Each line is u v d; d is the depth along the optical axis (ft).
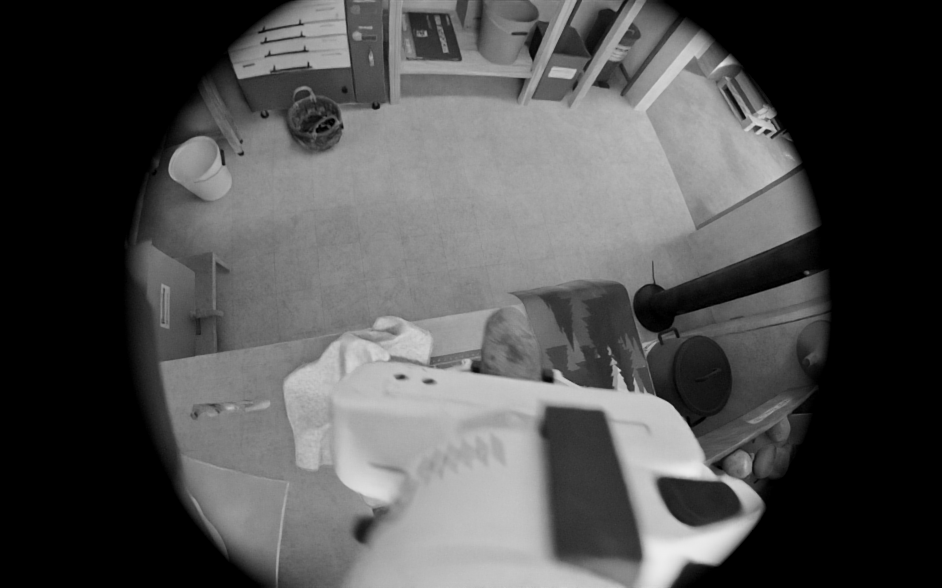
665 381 3.374
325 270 4.627
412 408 0.450
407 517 0.242
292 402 1.477
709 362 3.362
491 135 5.910
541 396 0.589
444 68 5.156
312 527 1.422
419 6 5.621
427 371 0.655
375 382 0.585
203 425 1.418
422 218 5.172
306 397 1.535
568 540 0.188
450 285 4.993
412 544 0.208
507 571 0.173
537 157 6.016
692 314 5.934
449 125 5.760
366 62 4.446
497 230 5.422
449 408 0.536
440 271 5.014
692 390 3.221
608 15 5.687
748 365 3.306
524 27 4.700
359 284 4.687
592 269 5.650
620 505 0.211
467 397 0.563
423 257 5.010
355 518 1.479
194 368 1.472
